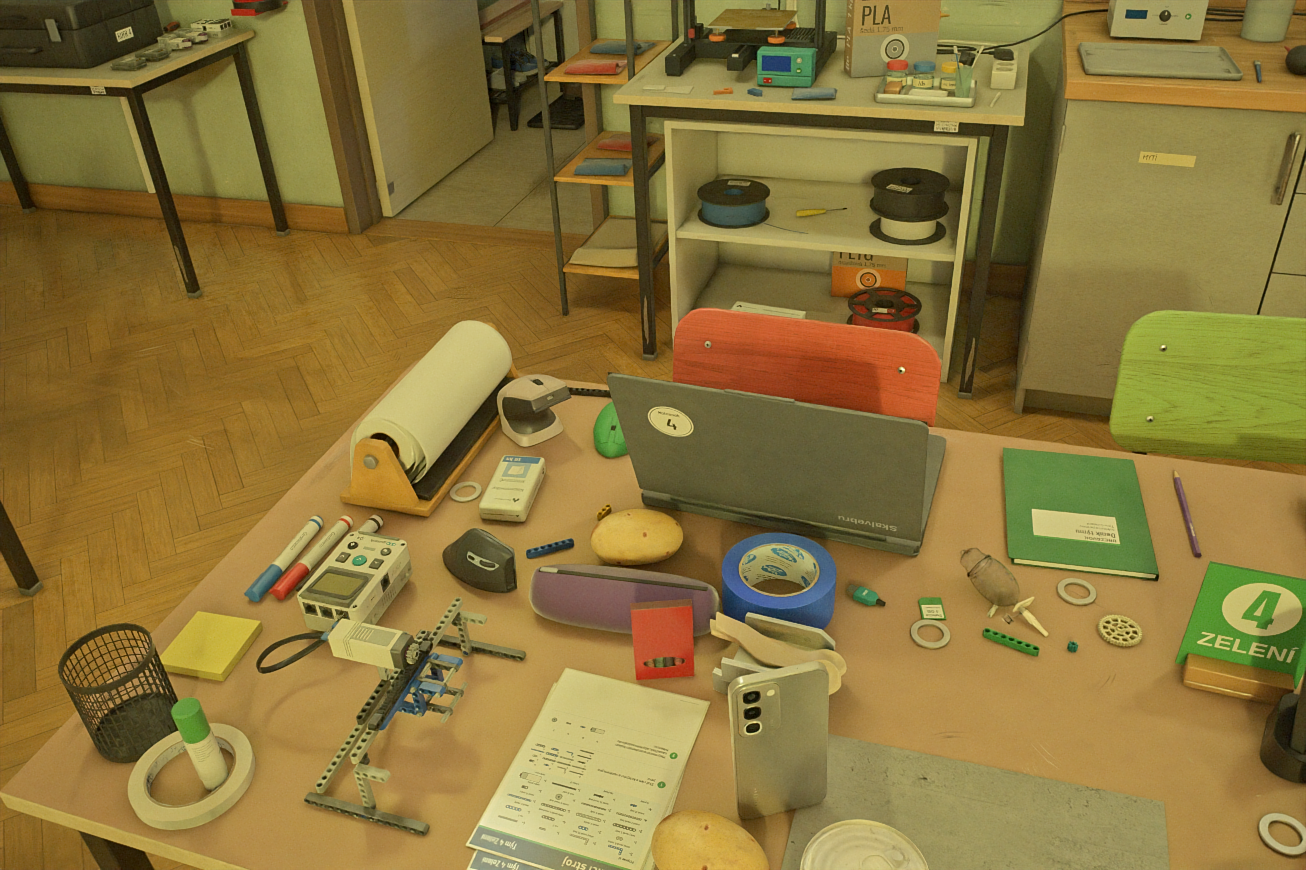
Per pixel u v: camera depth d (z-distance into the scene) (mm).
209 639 1076
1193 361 1377
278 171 3792
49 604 2226
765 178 3113
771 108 2445
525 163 4373
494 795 914
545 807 901
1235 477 1242
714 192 2860
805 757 854
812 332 1383
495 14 4757
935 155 2938
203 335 3224
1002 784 900
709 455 1132
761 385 1434
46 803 926
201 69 3654
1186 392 1394
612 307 3253
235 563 1193
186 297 3455
